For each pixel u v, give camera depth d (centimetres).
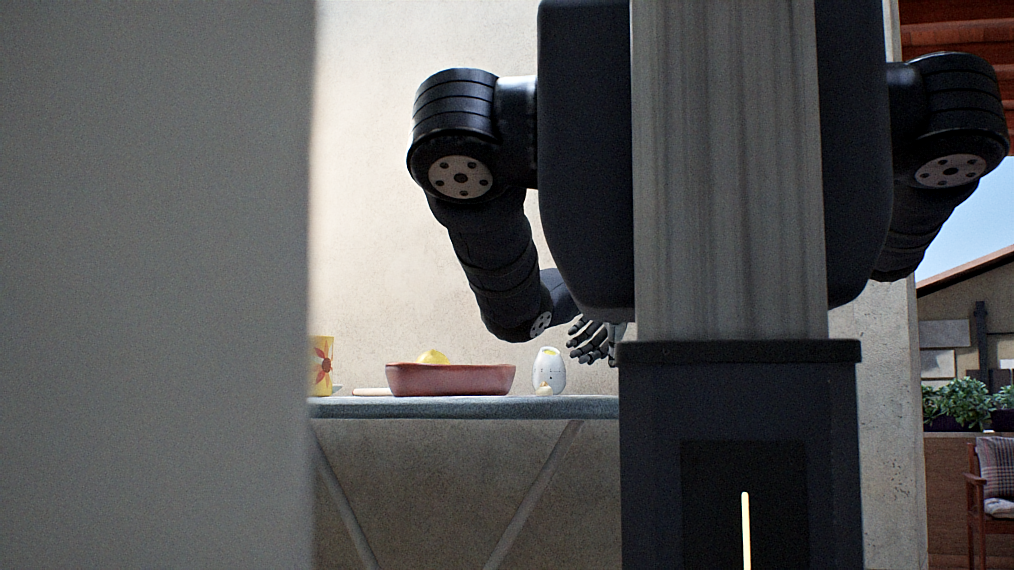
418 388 139.5
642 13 65.6
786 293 61.3
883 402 136.6
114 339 8.0
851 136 72.6
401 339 177.3
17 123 7.2
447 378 140.4
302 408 10.7
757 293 61.4
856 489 59.8
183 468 8.6
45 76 7.5
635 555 60.1
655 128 63.8
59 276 7.5
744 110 63.0
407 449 174.1
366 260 183.1
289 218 10.1
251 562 9.3
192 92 8.9
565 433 140.1
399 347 177.4
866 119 72.6
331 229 187.9
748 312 61.4
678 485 59.0
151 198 8.4
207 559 8.8
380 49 186.8
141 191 8.3
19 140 7.2
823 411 58.7
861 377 138.4
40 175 7.4
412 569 170.9
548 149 74.8
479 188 86.1
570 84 75.2
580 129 74.6
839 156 72.5
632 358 60.1
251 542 9.3
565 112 74.9
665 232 62.5
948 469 599.4
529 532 160.9
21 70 7.3
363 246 183.8
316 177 11.3
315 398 148.5
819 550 57.8
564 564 157.3
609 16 75.5
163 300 8.5
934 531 599.3
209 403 8.9
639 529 60.0
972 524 538.3
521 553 161.2
